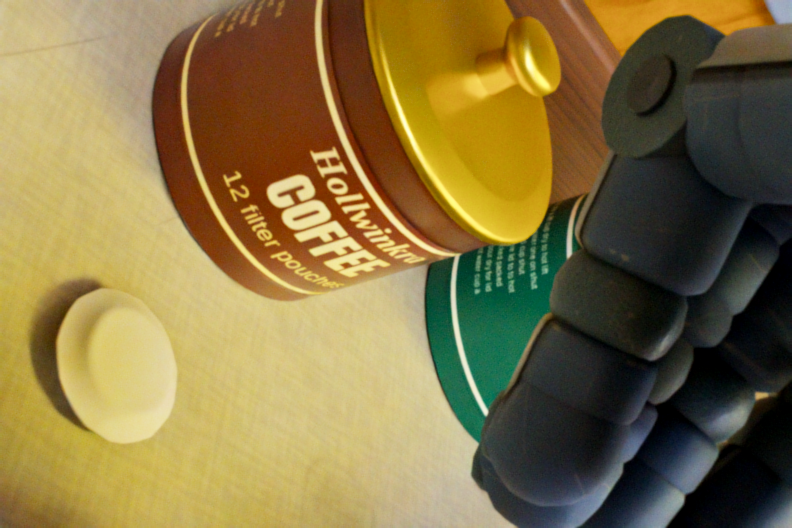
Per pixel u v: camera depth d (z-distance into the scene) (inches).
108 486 12.26
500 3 15.23
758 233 4.48
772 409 5.37
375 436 16.71
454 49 13.55
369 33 12.51
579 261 4.08
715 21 19.54
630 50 4.15
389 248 13.86
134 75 14.31
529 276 17.80
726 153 3.64
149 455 12.87
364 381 16.84
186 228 14.39
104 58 13.93
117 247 13.29
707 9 19.33
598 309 3.97
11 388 11.53
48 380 11.95
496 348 17.95
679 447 4.97
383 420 16.99
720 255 3.98
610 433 4.04
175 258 14.08
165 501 12.89
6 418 11.39
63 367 11.82
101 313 12.27
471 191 13.16
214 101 13.74
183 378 13.65
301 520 14.81
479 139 13.53
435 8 13.45
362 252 13.98
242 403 14.43
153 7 14.97
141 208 13.80
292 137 13.18
